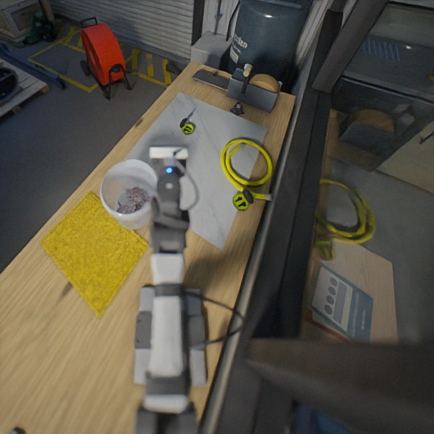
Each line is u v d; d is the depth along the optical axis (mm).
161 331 385
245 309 664
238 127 1229
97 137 2260
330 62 1061
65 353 658
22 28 3491
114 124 2375
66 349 663
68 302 736
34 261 816
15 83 2477
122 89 2760
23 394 607
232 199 959
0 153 2147
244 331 559
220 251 829
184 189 993
